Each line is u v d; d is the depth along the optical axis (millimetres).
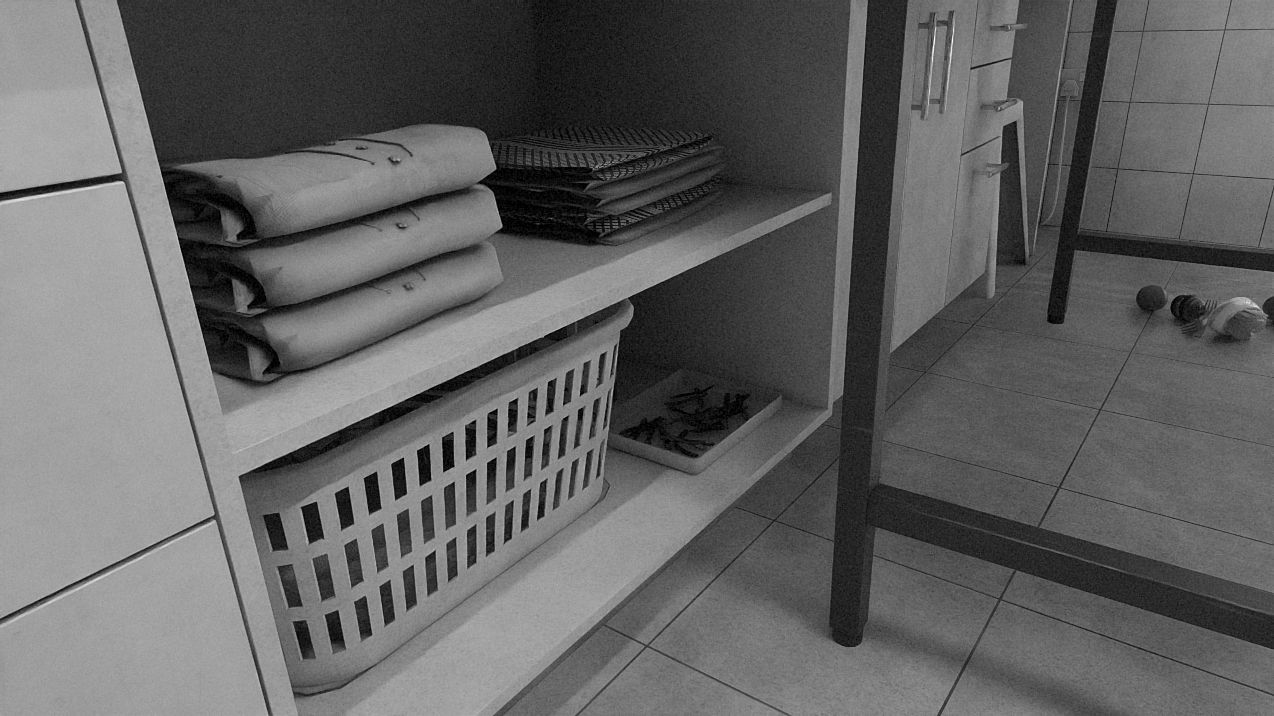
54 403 462
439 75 1334
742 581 1163
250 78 1096
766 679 994
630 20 1353
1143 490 1335
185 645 552
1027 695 958
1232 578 1133
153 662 537
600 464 1117
